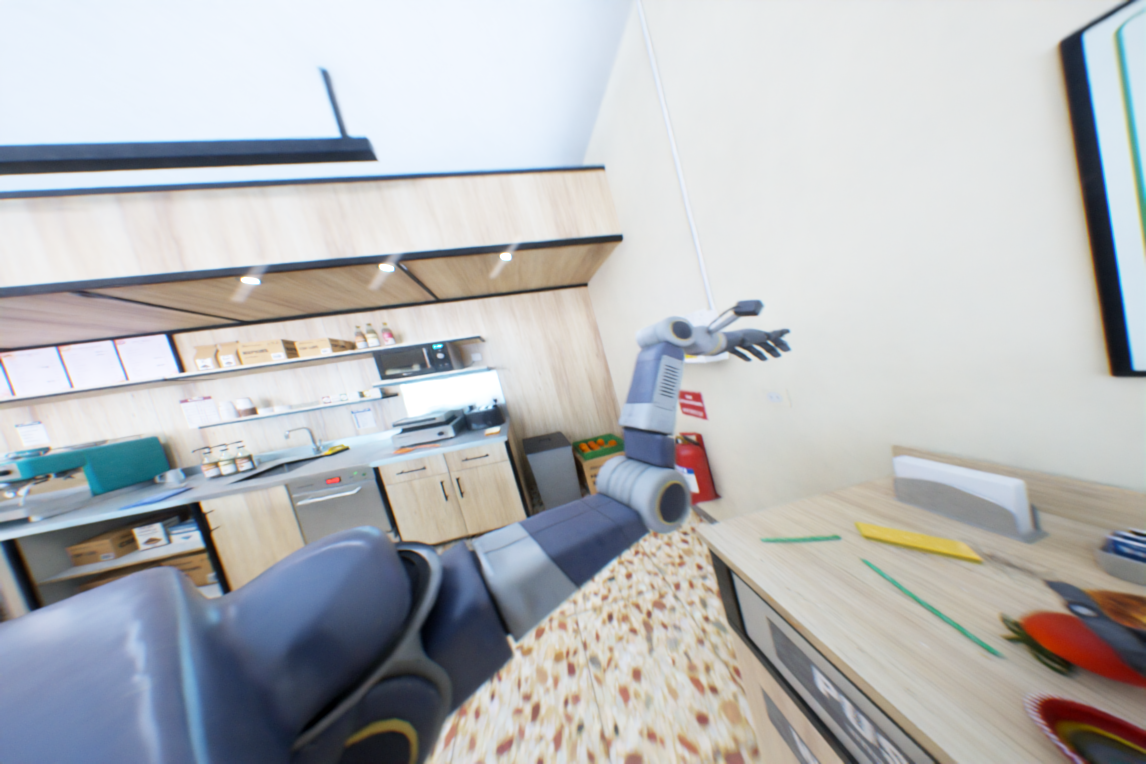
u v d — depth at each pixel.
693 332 0.363
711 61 0.743
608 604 1.048
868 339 0.584
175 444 1.816
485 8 0.903
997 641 0.267
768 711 0.453
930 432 0.532
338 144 0.992
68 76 0.908
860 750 0.303
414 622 0.143
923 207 0.464
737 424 1.030
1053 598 0.296
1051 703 0.210
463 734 0.733
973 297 0.440
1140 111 0.296
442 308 2.070
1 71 0.871
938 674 0.250
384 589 0.138
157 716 0.066
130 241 1.128
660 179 1.064
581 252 1.570
